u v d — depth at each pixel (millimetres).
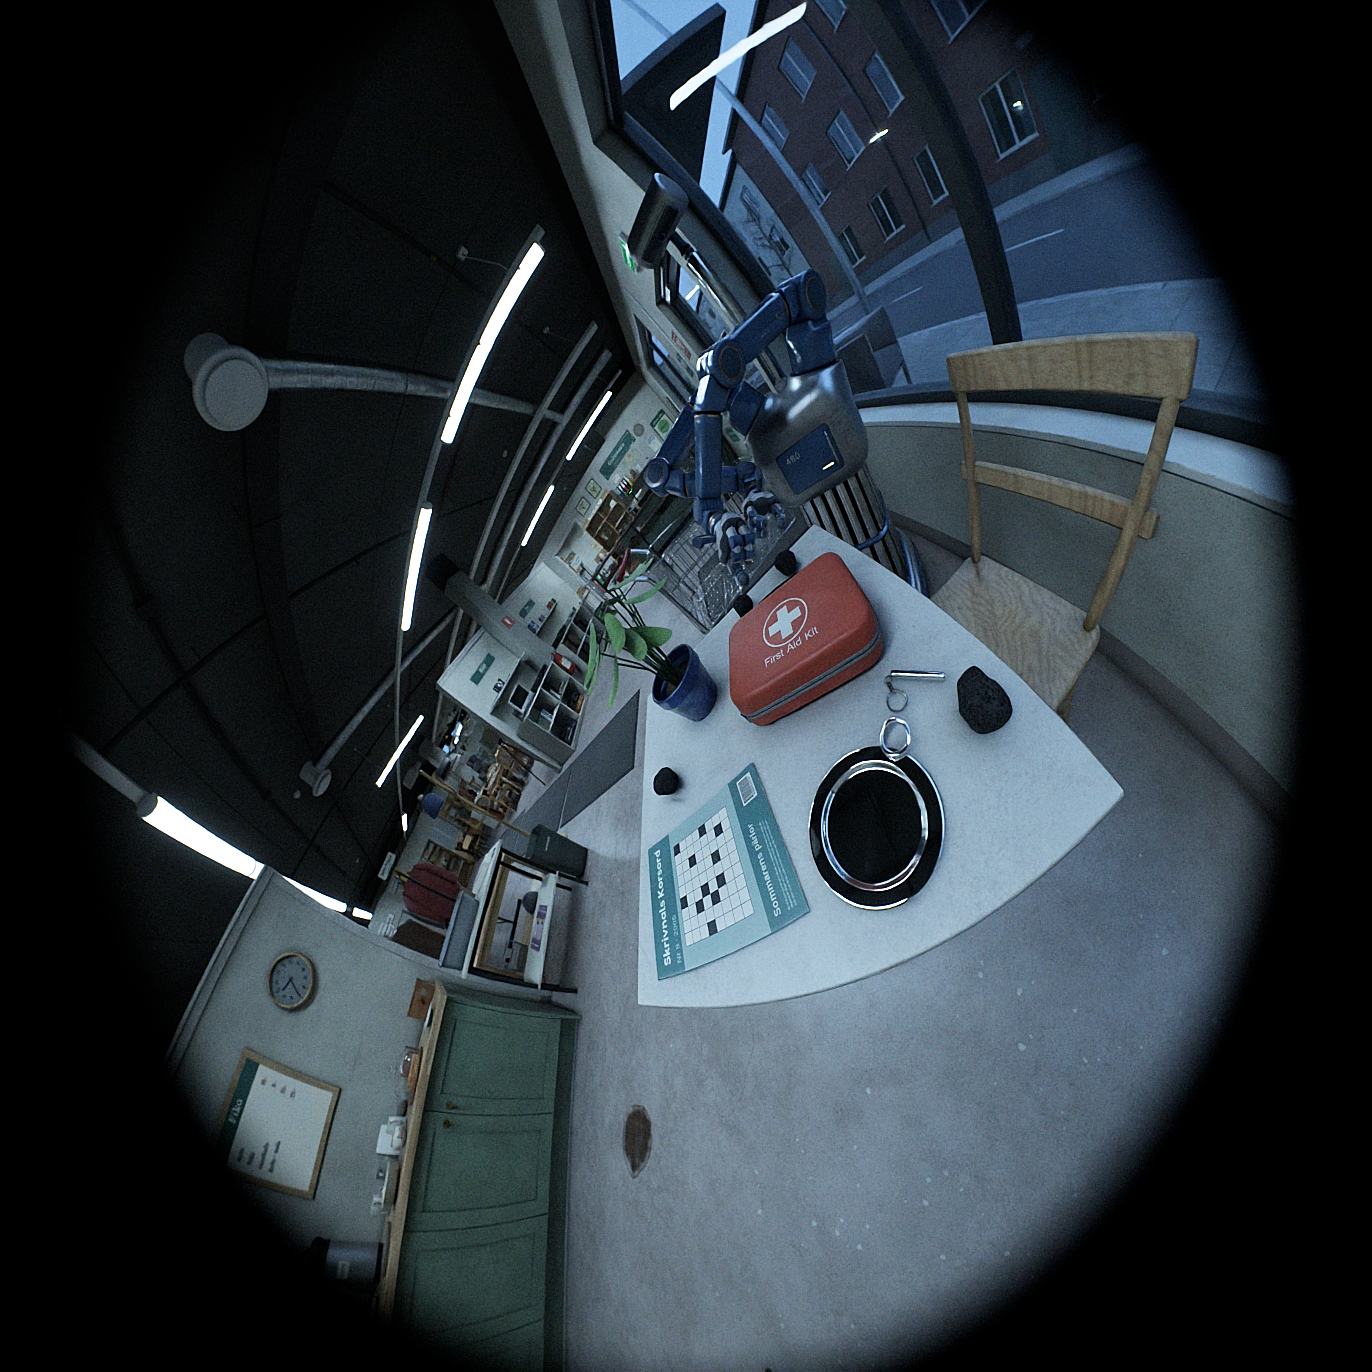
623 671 3621
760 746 422
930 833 182
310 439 680
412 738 5159
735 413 705
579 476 9264
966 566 467
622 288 1853
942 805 188
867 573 405
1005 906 323
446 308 1084
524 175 696
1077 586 328
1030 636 301
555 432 3773
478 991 1029
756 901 286
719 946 283
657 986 305
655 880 429
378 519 1711
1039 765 125
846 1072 366
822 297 413
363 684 2505
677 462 792
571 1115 673
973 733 190
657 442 6100
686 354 2146
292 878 1206
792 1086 419
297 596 949
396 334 869
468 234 779
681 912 354
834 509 766
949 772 196
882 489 1132
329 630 1545
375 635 2450
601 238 1234
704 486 605
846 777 286
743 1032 615
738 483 758
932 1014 321
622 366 5061
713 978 264
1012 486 277
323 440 778
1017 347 151
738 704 404
